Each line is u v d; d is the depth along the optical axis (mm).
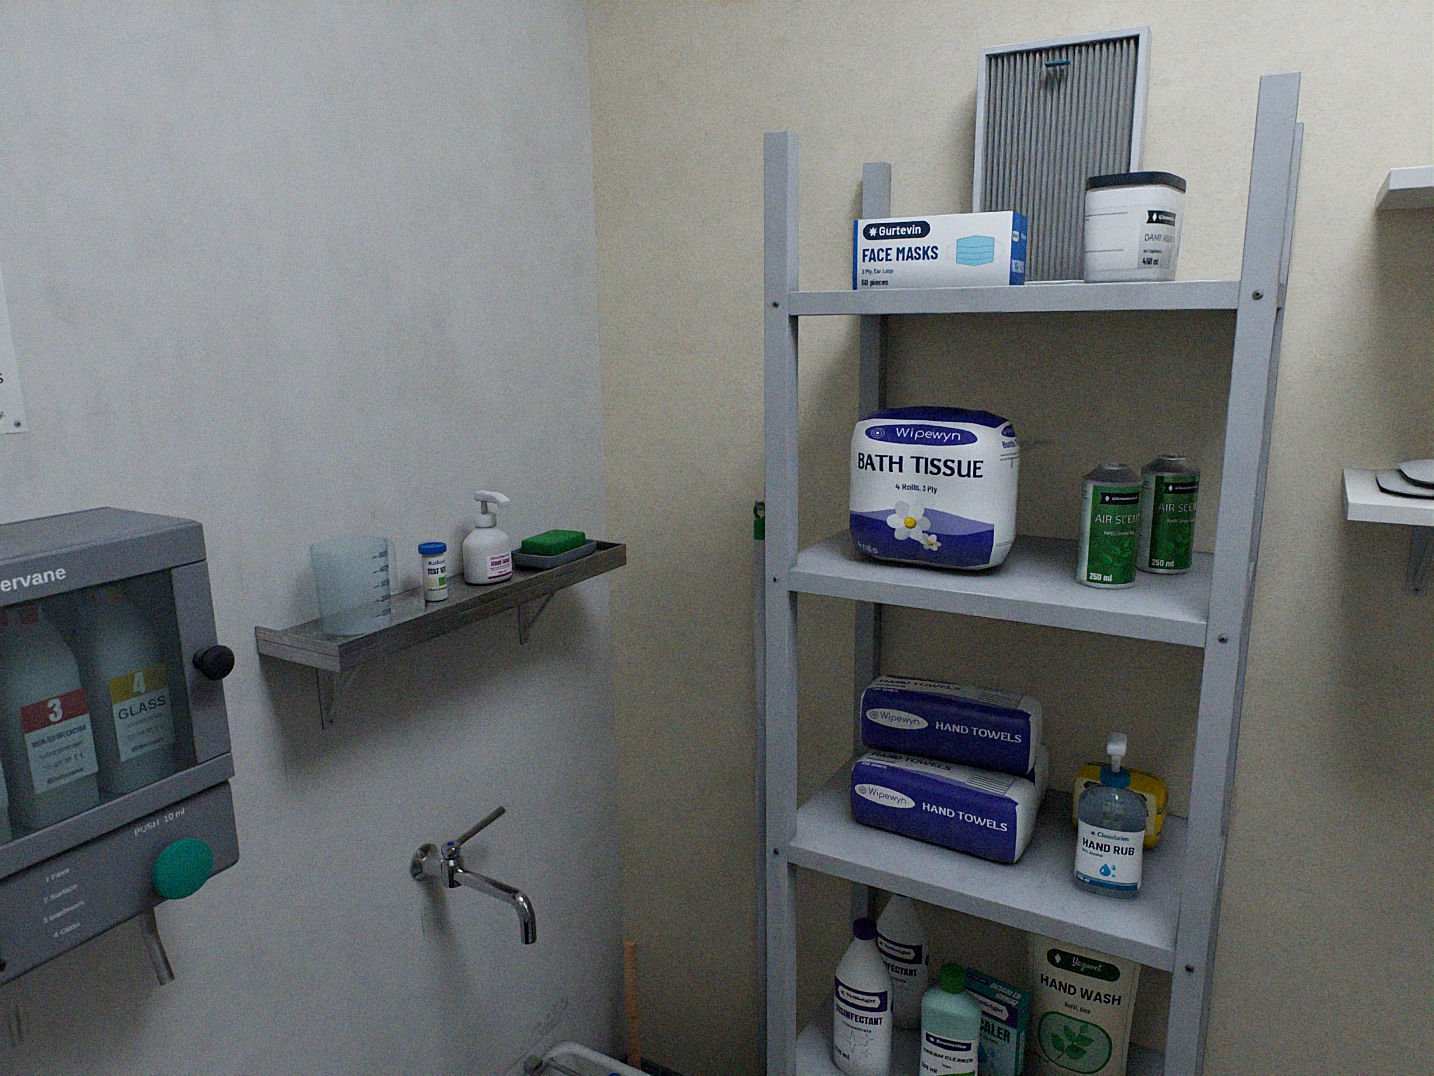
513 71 1503
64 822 881
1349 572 1244
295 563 1257
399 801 1449
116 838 931
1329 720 1288
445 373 1445
